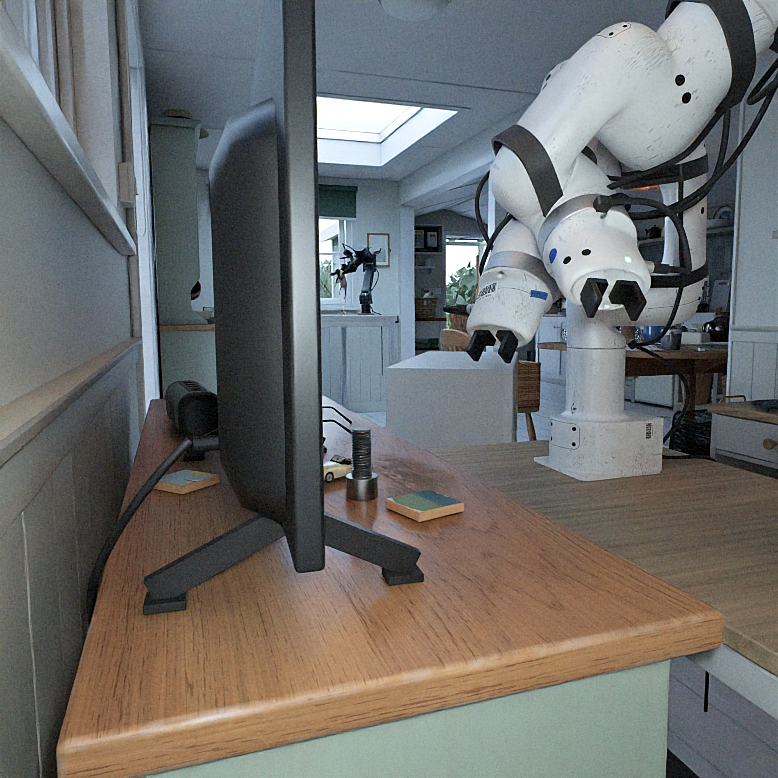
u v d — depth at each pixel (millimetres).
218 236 367
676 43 501
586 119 496
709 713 1450
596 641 343
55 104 428
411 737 325
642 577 418
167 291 3217
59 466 509
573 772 361
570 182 524
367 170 5308
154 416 1092
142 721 274
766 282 2226
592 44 503
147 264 2779
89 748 263
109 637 345
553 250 513
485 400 1715
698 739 1363
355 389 5817
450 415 1739
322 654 327
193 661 321
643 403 6297
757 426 1856
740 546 607
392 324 3859
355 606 380
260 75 443
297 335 311
